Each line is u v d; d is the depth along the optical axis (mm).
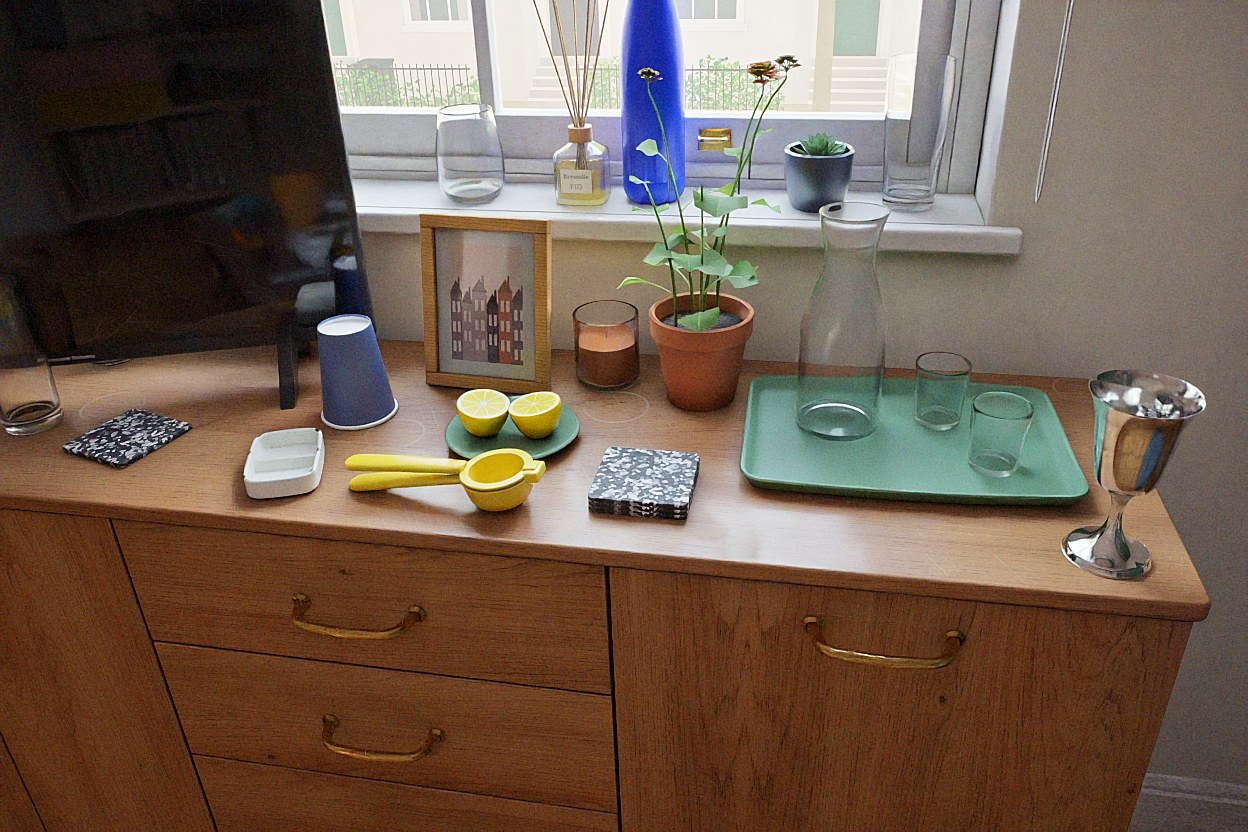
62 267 1151
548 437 1102
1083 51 1060
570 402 1193
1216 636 1376
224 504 1021
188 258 1171
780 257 1233
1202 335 1181
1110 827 988
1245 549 1304
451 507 1003
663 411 1167
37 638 1163
